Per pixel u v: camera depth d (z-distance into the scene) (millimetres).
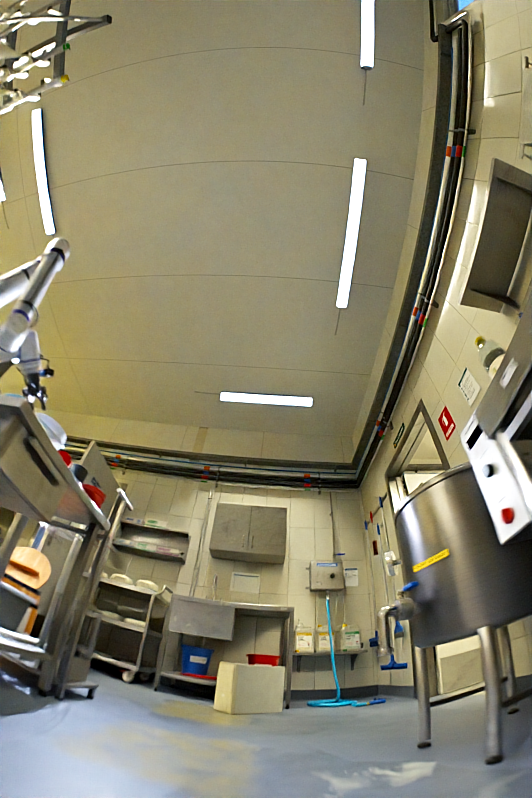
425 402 2168
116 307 3279
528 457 610
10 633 568
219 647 2195
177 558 2807
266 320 3297
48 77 1474
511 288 1172
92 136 2025
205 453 3941
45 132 1905
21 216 2495
